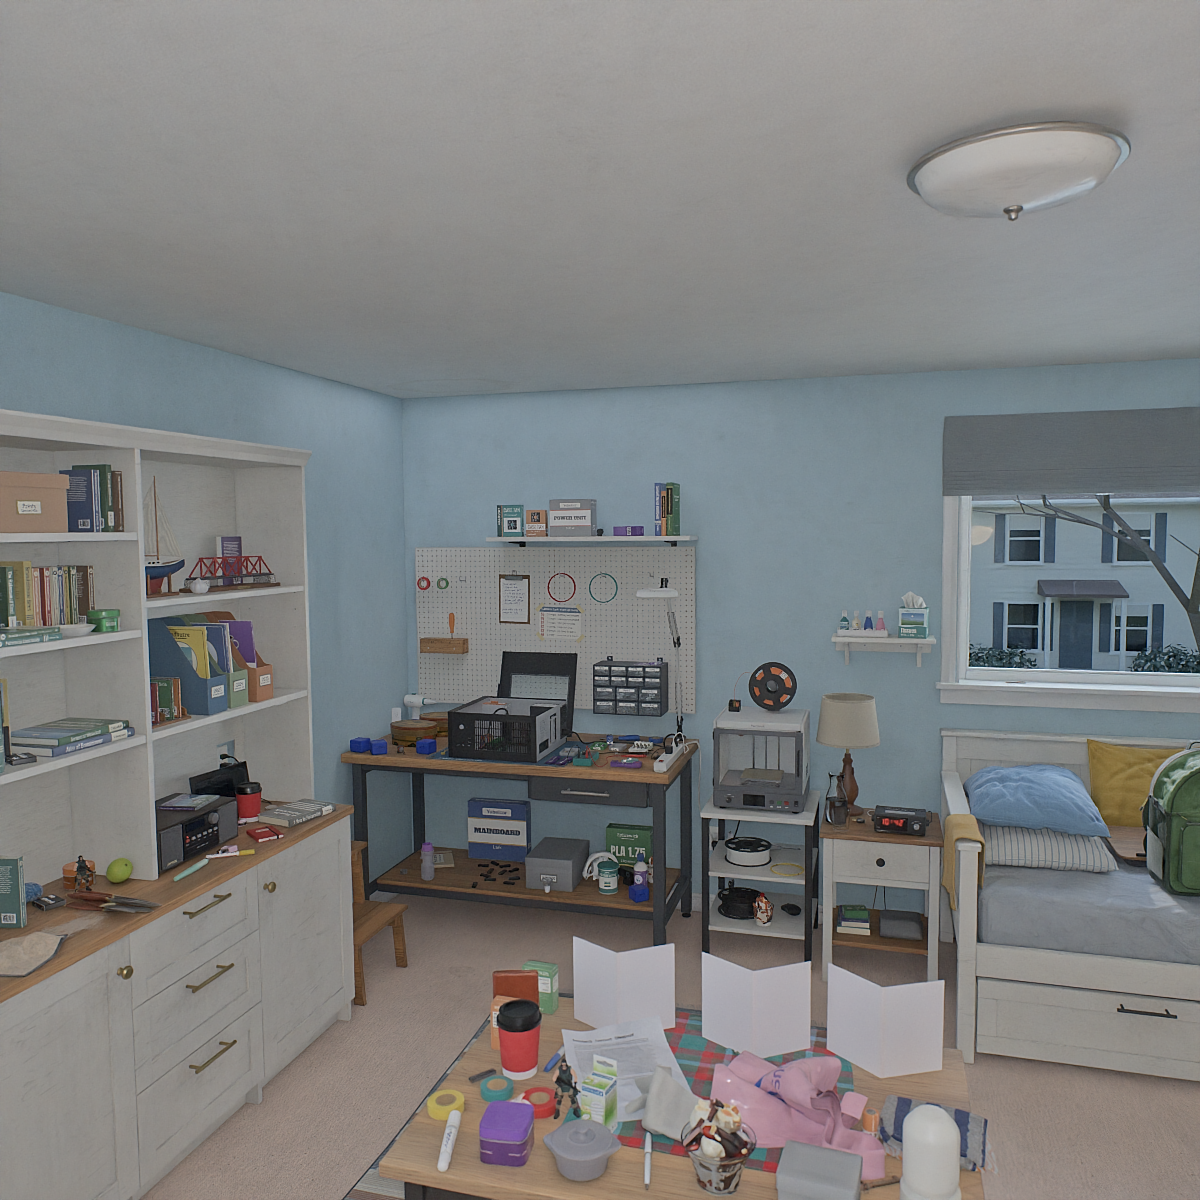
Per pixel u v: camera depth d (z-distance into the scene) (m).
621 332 3.224
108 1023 2.421
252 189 1.850
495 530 4.695
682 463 4.417
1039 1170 2.689
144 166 1.729
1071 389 3.950
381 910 3.935
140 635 2.703
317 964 3.323
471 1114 1.723
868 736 3.907
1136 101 1.500
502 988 1.995
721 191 1.884
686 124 1.570
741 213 2.017
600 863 4.224
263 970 3.018
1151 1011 3.066
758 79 1.415
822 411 4.229
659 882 3.897
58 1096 2.275
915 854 3.689
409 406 4.775
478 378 4.173
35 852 2.703
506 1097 1.763
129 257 2.298
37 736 2.508
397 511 4.756
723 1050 1.924
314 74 1.387
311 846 3.266
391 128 1.576
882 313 2.972
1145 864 3.429
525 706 4.448
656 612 4.475
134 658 2.719
